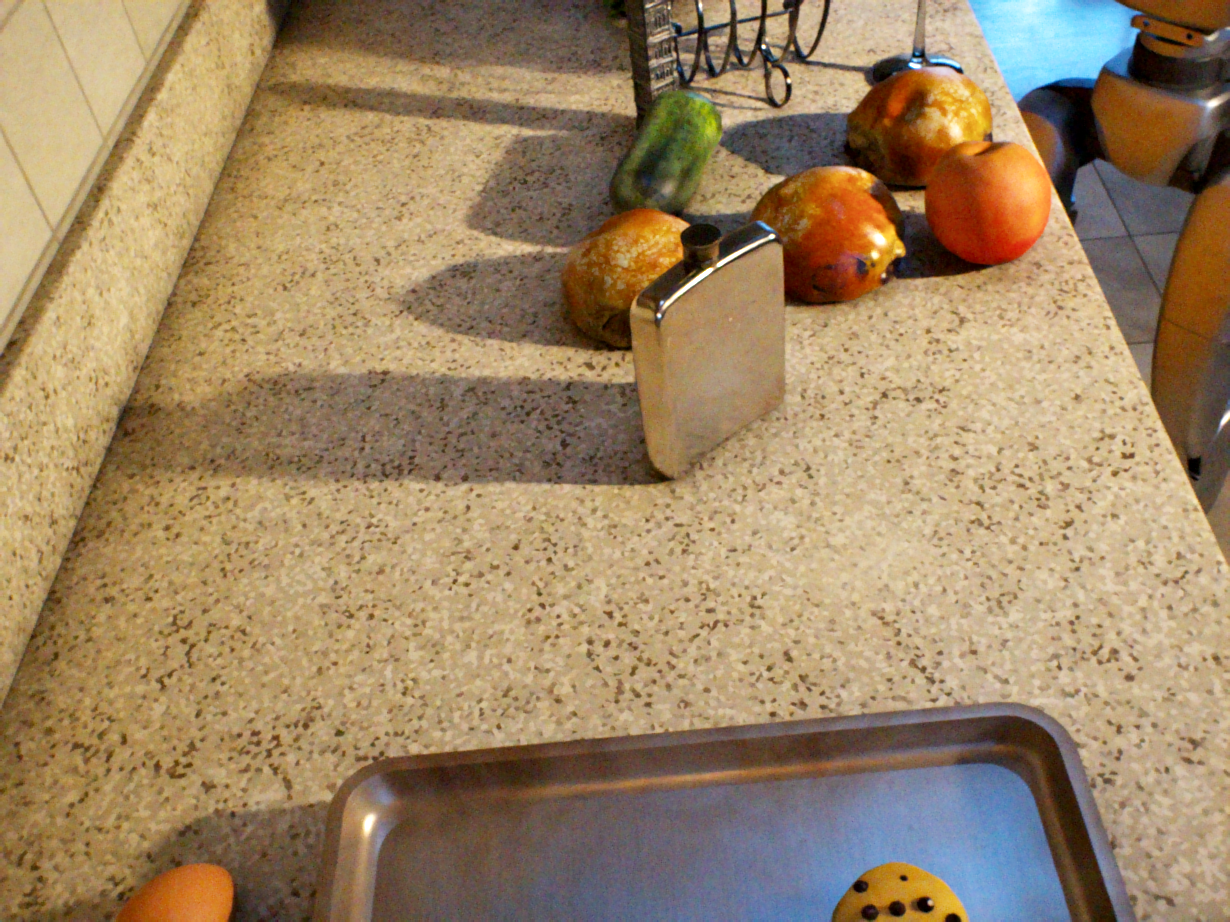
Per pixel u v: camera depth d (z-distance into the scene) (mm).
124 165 834
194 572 700
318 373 814
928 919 478
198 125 966
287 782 597
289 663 647
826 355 776
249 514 728
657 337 634
